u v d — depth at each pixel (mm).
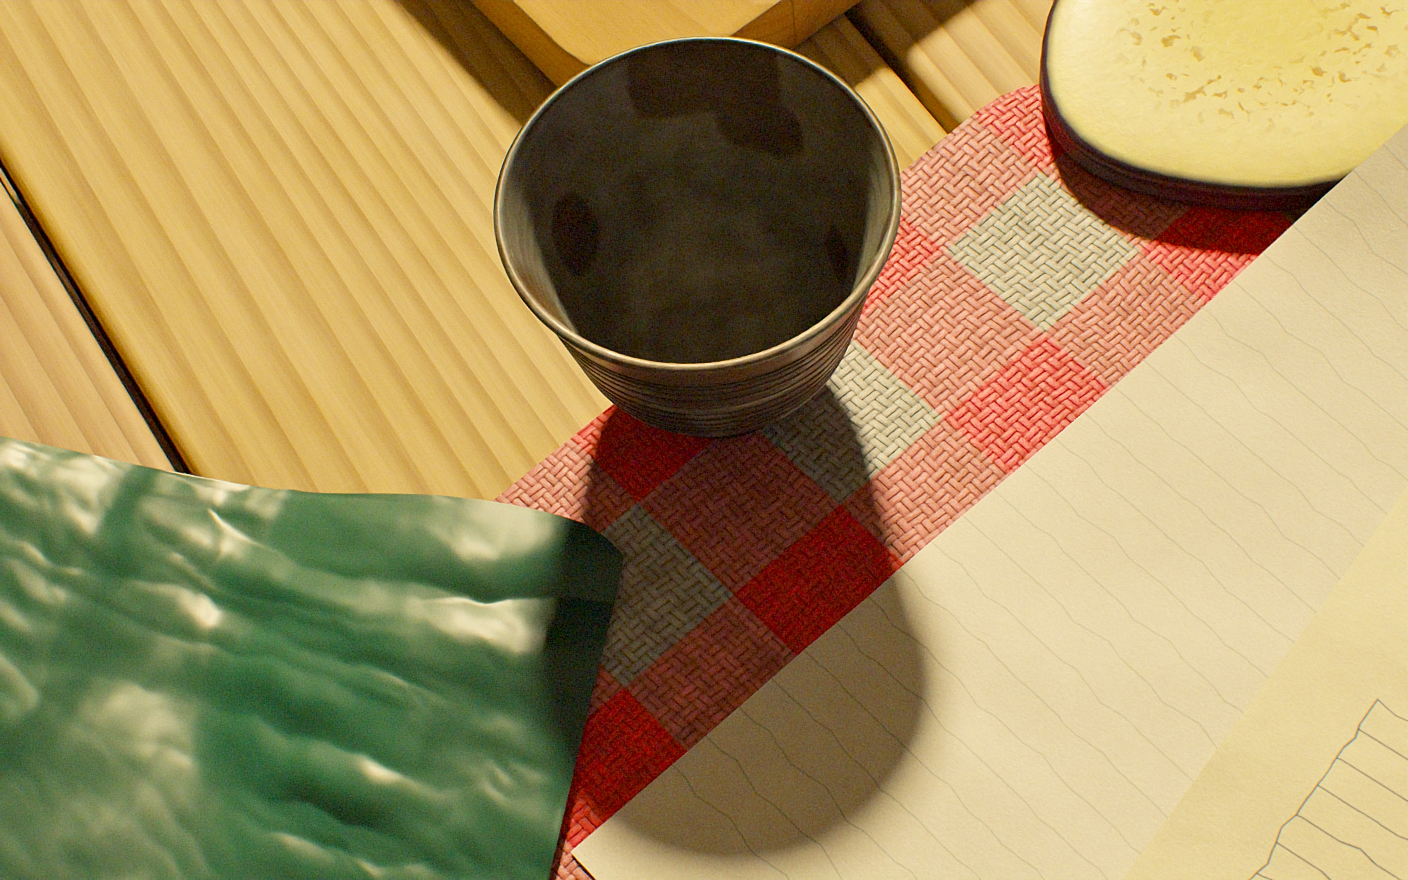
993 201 482
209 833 430
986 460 455
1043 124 489
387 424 471
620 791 430
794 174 451
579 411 469
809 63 434
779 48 436
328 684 438
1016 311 469
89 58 519
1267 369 458
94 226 498
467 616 439
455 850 423
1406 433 450
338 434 471
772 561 449
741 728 433
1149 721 427
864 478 455
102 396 480
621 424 465
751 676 438
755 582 447
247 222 495
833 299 453
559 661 437
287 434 471
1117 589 440
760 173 456
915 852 420
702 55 440
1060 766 425
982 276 474
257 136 505
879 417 461
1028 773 425
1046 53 487
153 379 480
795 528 452
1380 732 423
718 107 447
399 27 516
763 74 440
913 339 468
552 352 475
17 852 431
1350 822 416
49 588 451
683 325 461
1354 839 414
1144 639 435
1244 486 447
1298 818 416
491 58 510
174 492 465
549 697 433
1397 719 423
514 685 434
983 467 454
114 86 515
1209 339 462
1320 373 456
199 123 508
